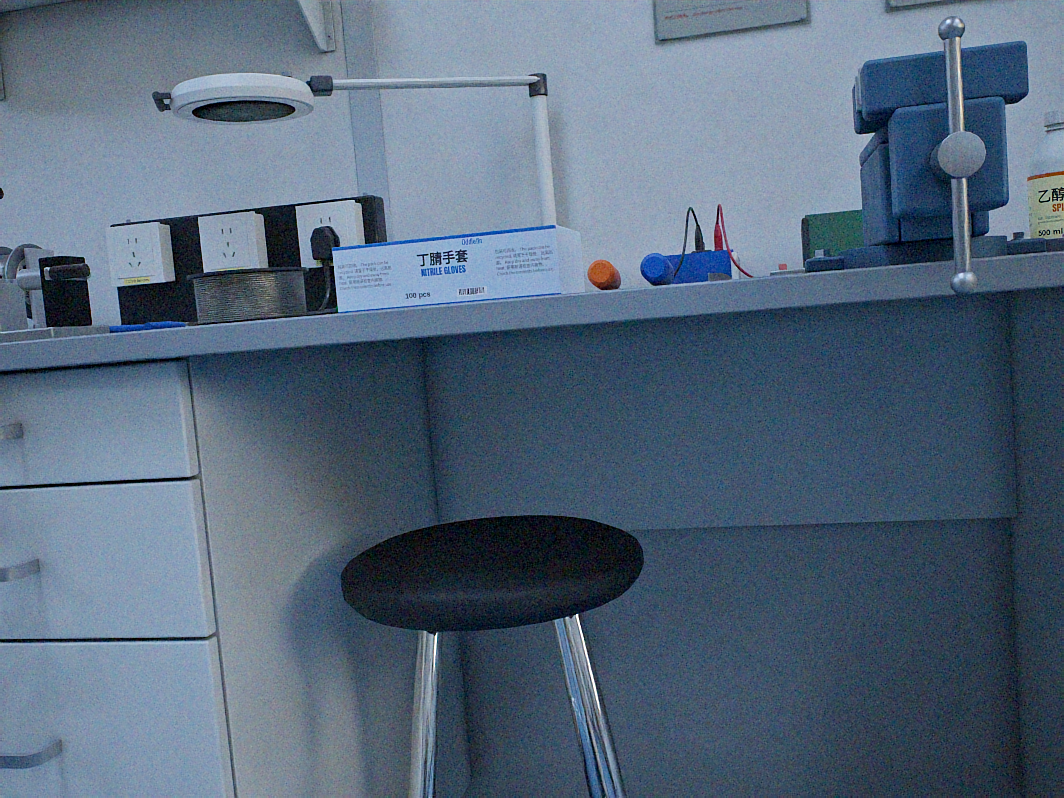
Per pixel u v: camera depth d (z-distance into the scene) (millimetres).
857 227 1172
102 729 949
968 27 1387
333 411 1211
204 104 1306
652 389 1475
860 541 1484
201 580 913
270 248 1452
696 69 1469
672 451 1478
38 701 961
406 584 954
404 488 1428
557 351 1500
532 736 1622
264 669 1010
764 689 1535
